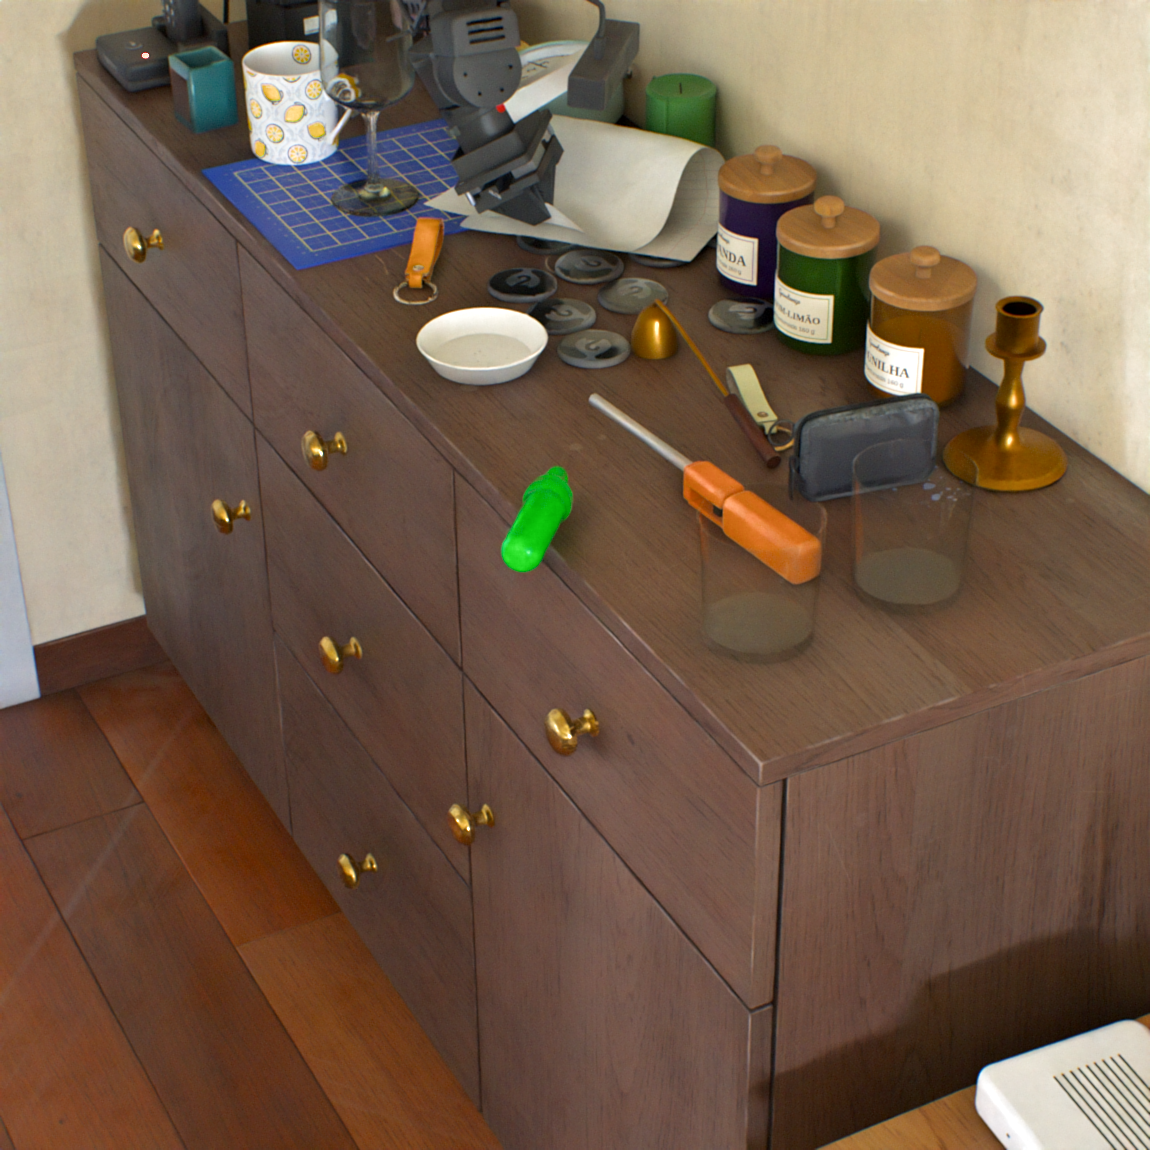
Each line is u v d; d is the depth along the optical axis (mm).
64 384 2767
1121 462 1783
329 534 2152
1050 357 1827
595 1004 1877
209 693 2676
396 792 2182
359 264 2080
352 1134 2361
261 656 2451
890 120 1933
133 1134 2365
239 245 2161
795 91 2047
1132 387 1749
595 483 1784
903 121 1917
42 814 2767
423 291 2037
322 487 2134
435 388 1903
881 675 1585
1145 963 1800
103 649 2957
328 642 2147
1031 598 1655
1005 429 1778
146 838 2730
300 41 2401
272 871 2680
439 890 2143
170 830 2740
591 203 2134
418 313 2005
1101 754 1659
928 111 1883
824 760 1536
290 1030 2478
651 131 2140
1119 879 1736
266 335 2160
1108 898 1741
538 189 2091
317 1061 2442
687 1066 1746
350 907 2407
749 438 1809
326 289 2043
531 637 1793
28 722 2909
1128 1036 1620
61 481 2826
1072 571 1681
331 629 2221
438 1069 2430
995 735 1599
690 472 1736
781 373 1914
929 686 1575
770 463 1793
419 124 2311
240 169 2233
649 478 1789
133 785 2807
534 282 2033
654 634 1627
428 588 1962
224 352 2287
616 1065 1872
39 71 2577
